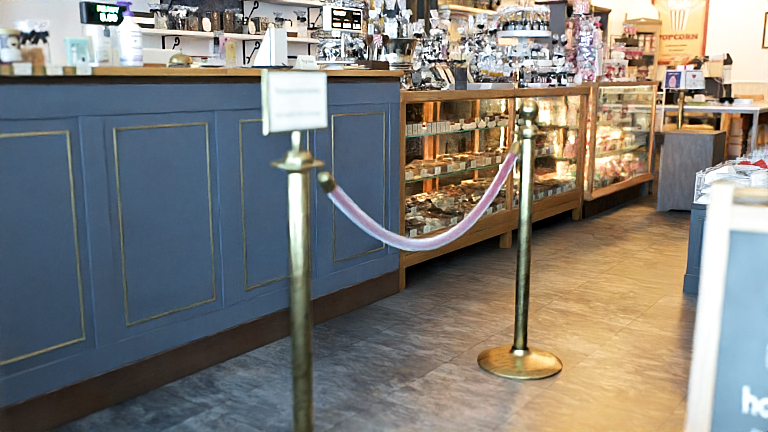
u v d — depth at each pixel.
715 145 5.717
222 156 2.684
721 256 1.395
